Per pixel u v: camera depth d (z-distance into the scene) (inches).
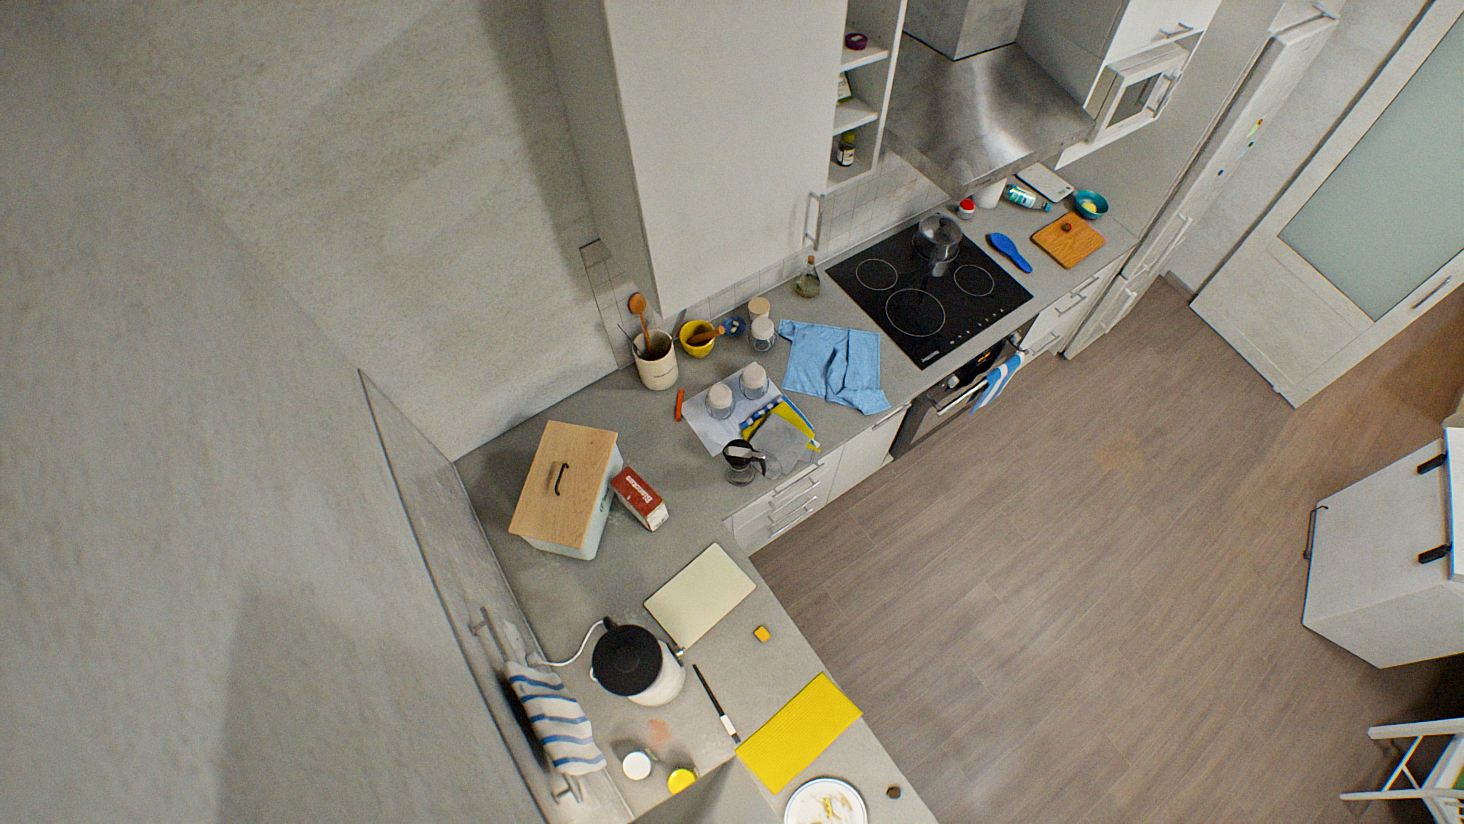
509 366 64.19
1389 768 74.14
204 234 30.28
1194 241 117.26
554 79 42.26
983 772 81.62
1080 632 91.19
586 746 45.70
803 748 54.27
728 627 60.44
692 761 54.02
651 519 62.74
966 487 104.77
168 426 19.63
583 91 38.36
